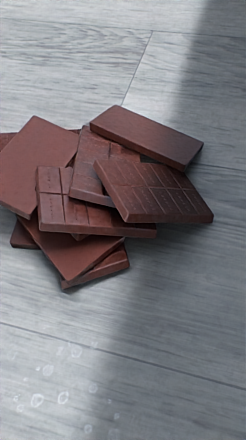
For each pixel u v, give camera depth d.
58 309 0.467
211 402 0.402
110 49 0.687
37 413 0.414
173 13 0.717
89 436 0.399
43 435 0.403
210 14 0.705
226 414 0.395
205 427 0.392
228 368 0.416
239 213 0.504
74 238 0.482
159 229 0.505
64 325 0.457
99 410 0.409
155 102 0.614
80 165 0.490
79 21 0.735
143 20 0.717
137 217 0.445
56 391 0.423
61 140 0.539
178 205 0.481
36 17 0.755
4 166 0.510
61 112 0.625
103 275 0.473
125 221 0.440
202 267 0.474
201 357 0.424
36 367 0.437
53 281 0.485
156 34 0.694
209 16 0.703
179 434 0.391
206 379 0.413
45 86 0.658
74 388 0.422
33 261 0.501
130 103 0.619
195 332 0.438
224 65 0.638
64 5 0.765
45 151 0.527
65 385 0.425
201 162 0.549
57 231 0.454
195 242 0.491
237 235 0.490
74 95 0.640
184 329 0.440
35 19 0.752
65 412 0.412
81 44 0.702
